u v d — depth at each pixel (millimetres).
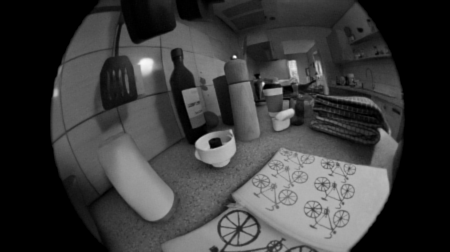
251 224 53
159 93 229
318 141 135
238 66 163
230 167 144
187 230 54
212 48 442
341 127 108
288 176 85
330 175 58
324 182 57
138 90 166
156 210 56
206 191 106
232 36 702
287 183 77
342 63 1068
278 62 1534
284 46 2785
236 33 803
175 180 129
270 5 345
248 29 733
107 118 106
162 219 56
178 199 94
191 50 318
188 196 99
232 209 71
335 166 62
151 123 207
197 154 135
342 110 105
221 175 131
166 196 75
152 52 186
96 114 81
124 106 143
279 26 1480
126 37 102
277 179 84
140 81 167
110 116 113
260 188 79
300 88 575
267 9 399
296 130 195
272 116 312
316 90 2295
